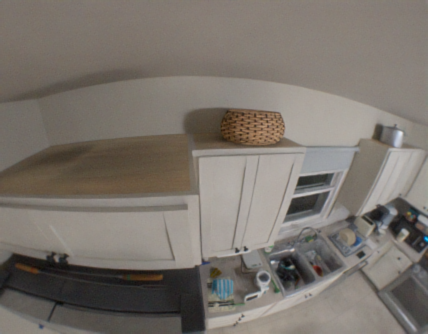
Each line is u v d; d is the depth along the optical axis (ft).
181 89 2.418
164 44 0.833
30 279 0.983
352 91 1.786
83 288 1.140
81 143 2.358
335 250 4.131
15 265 0.996
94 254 1.168
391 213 4.078
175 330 0.955
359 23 0.319
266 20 0.499
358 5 0.236
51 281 1.075
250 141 2.110
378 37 0.344
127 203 1.003
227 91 2.547
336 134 3.323
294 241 4.650
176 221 1.053
